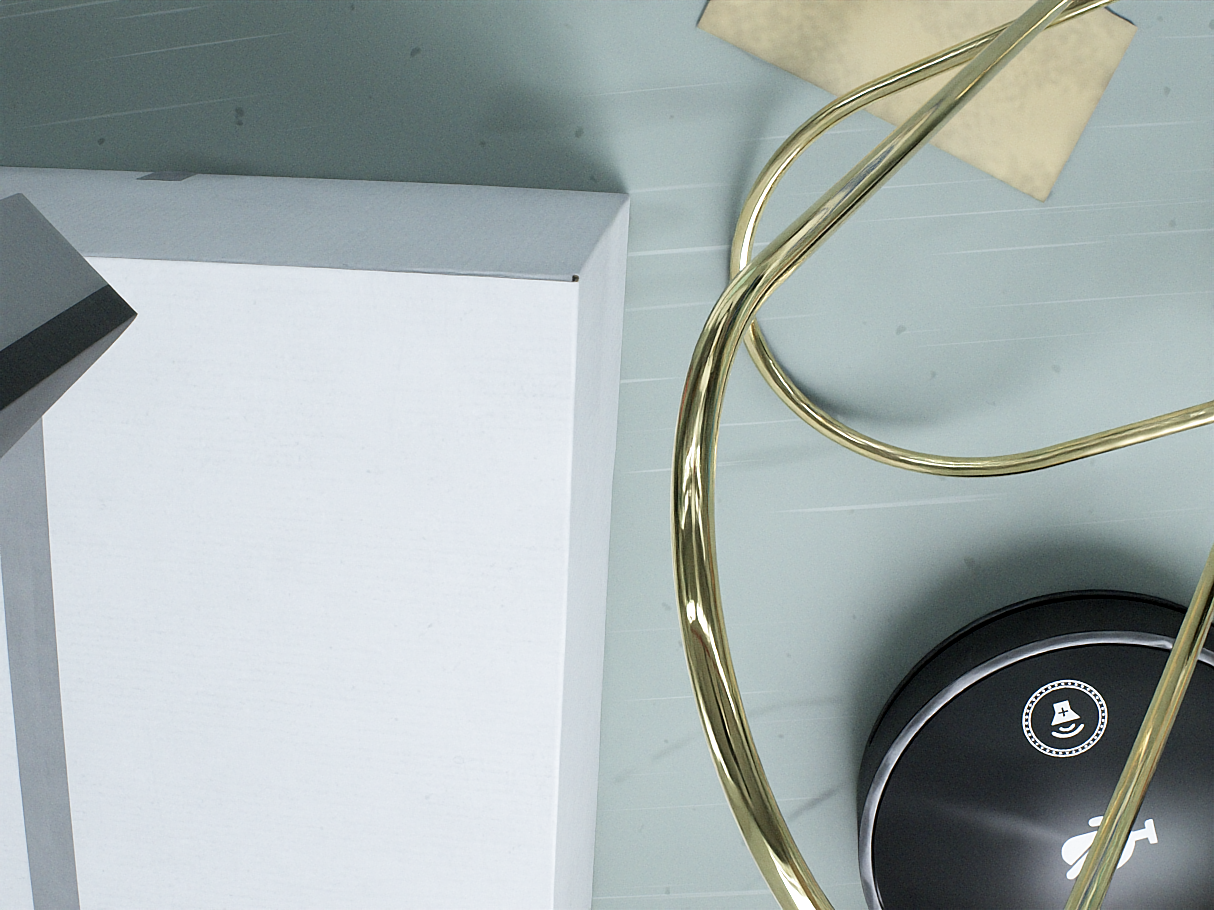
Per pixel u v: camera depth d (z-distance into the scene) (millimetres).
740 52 426
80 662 378
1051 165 424
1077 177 426
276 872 388
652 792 487
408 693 371
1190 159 421
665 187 437
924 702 442
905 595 462
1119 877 449
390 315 347
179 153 448
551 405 349
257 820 385
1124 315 434
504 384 349
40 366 59
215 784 383
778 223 437
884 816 450
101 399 359
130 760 384
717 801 486
